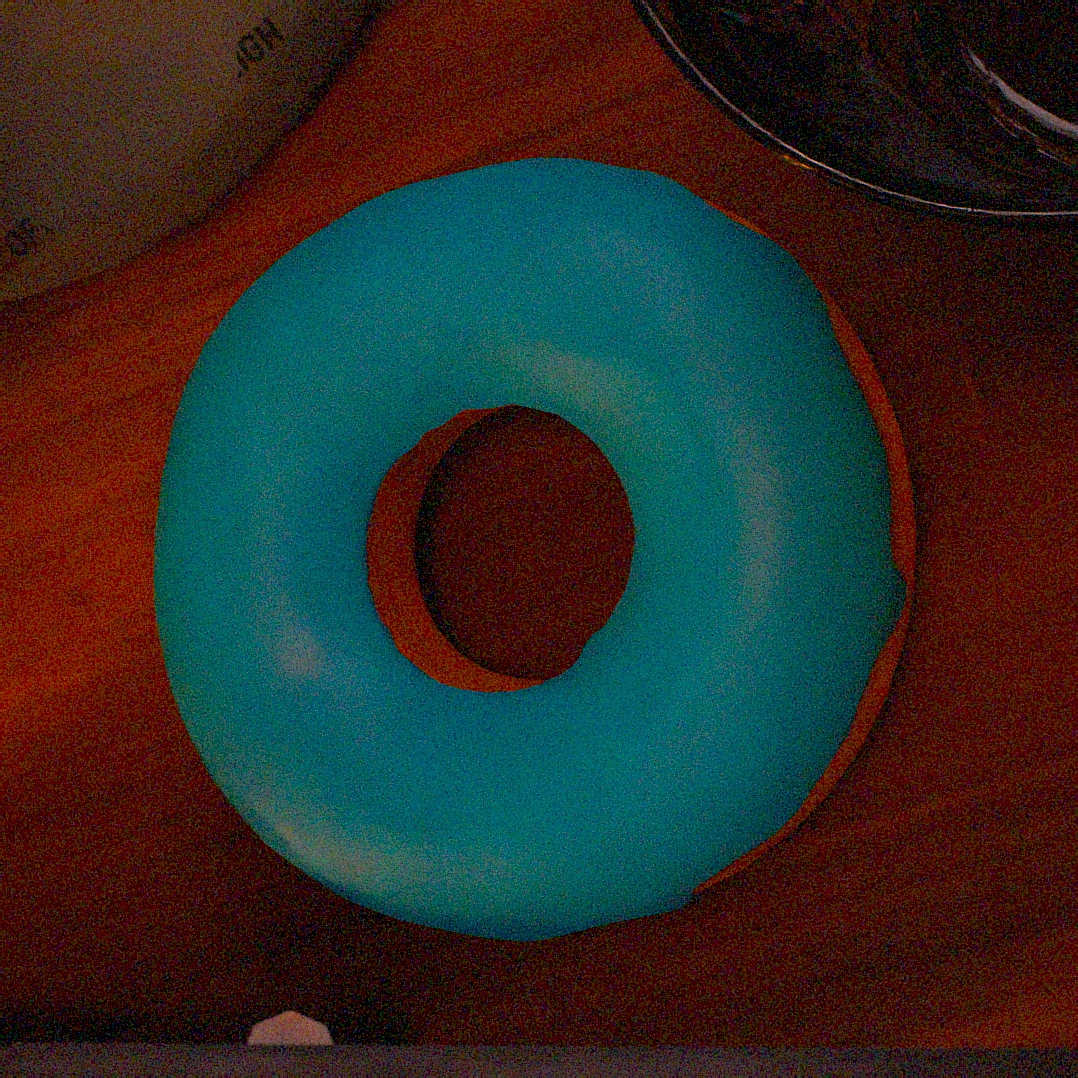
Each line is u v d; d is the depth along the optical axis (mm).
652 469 270
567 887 274
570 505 308
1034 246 285
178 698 299
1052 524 285
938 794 291
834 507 262
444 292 276
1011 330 286
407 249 278
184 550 293
